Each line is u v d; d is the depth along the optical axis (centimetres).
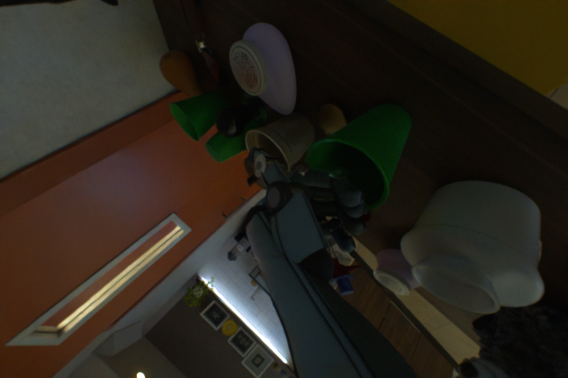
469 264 16.7
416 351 263.5
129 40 39.4
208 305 247.8
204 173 85.3
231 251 241.7
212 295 234.5
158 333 224.8
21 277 54.5
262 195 240.6
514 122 15.8
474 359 22.3
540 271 22.0
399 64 18.4
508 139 16.7
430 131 20.3
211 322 238.8
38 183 43.1
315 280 9.7
